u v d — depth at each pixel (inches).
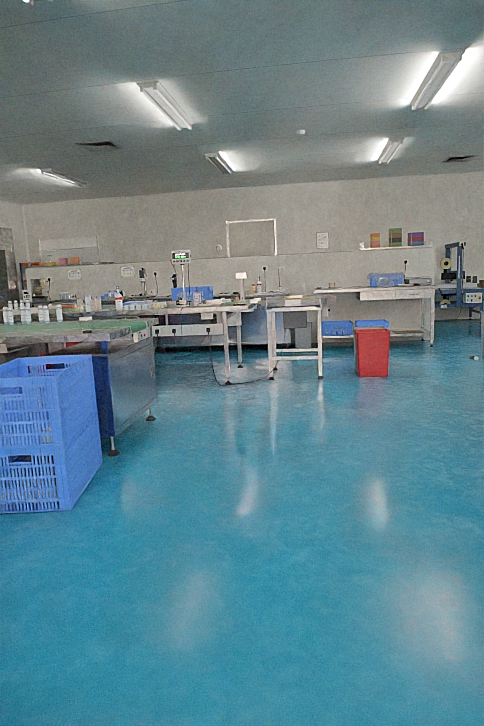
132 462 116.80
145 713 48.56
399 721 46.24
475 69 167.73
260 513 89.16
